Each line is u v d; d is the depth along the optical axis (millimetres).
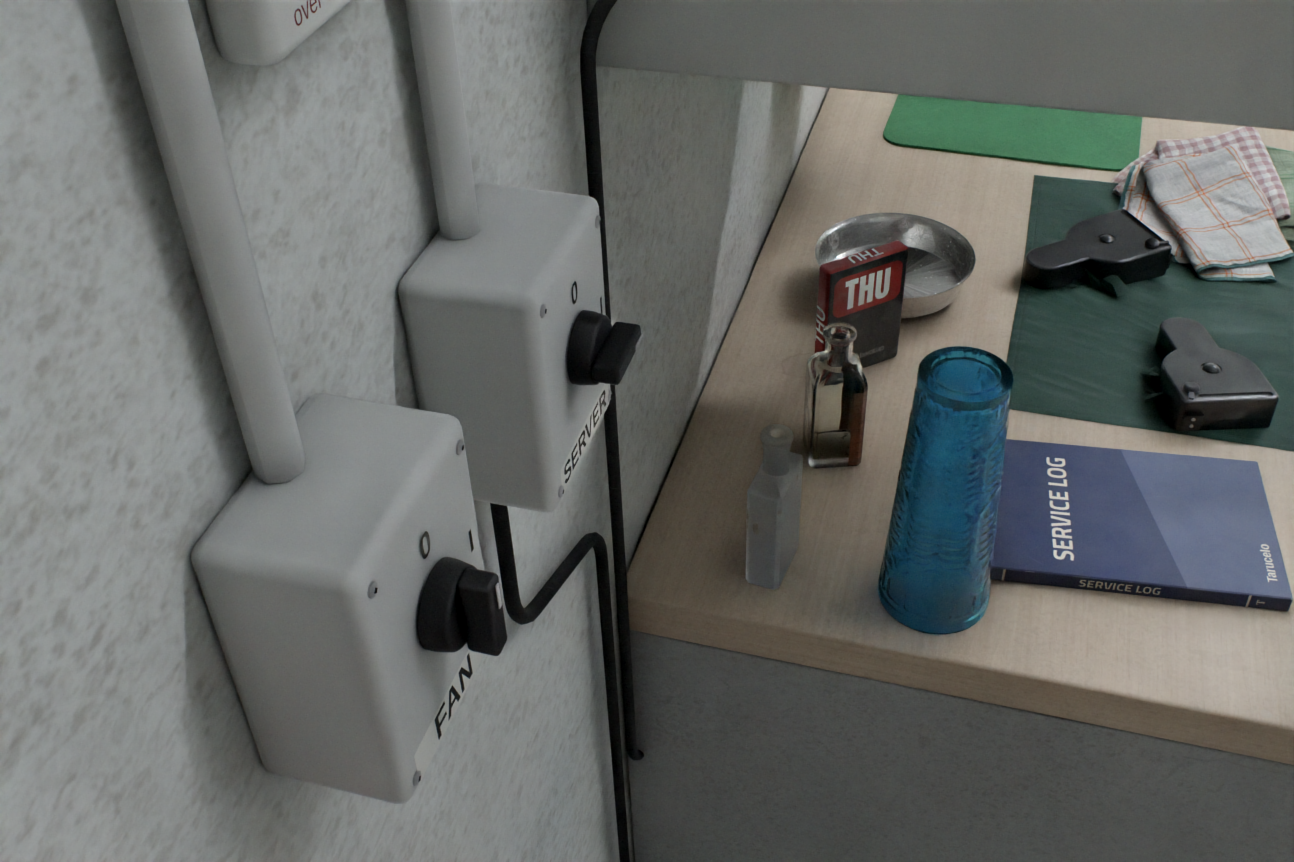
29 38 327
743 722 1035
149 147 379
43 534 361
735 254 1236
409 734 472
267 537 429
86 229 359
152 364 396
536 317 537
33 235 339
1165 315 1231
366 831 607
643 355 963
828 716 1000
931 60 684
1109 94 667
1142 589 959
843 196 1425
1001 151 1481
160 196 387
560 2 684
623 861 1110
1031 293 1268
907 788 1026
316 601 420
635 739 1063
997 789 995
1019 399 1144
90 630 387
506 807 810
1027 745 955
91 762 398
